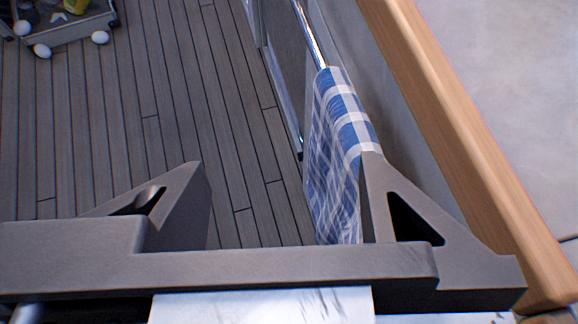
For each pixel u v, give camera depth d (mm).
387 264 76
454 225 108
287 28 923
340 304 74
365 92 446
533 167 254
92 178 1287
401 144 385
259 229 1199
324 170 471
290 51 958
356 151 355
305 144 918
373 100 428
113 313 87
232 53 1499
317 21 563
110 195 1259
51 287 79
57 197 1261
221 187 1262
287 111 1263
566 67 287
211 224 1209
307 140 880
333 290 76
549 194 246
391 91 377
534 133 264
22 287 79
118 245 83
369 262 76
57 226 88
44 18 1505
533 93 278
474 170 245
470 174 251
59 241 85
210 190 141
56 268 81
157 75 1463
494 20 308
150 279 78
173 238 102
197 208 124
